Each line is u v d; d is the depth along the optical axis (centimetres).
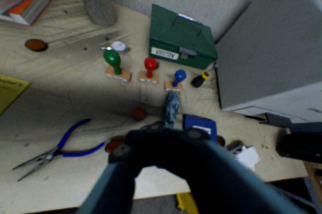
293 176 28.6
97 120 17.4
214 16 32.5
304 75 13.6
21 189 12.1
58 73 17.9
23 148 13.4
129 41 26.1
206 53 25.2
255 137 29.1
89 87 18.8
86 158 15.1
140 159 8.0
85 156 15.2
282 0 18.1
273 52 17.9
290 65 15.3
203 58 26.7
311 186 68.9
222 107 27.3
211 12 31.5
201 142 5.1
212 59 27.2
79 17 23.6
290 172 28.8
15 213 11.4
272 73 17.4
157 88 23.8
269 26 19.4
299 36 14.9
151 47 23.2
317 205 65.6
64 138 14.6
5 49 16.6
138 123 19.5
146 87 22.9
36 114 15.0
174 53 24.9
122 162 6.1
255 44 21.5
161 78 25.3
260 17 21.6
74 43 20.9
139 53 25.8
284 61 16.1
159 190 16.8
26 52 17.4
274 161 28.2
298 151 26.0
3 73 15.4
